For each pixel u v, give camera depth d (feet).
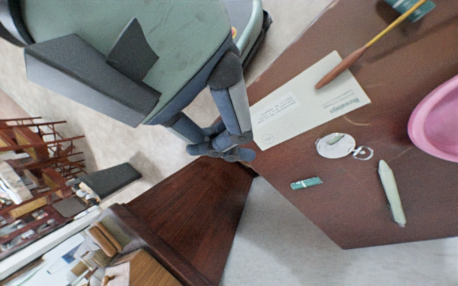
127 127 4.840
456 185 0.574
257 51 2.570
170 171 4.929
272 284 1.060
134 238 1.228
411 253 0.728
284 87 0.655
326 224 0.869
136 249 1.330
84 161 7.245
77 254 2.940
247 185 2.903
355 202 0.751
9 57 5.891
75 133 6.401
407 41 0.475
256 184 3.015
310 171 0.774
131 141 5.074
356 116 0.605
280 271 1.102
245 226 1.951
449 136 0.507
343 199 0.768
